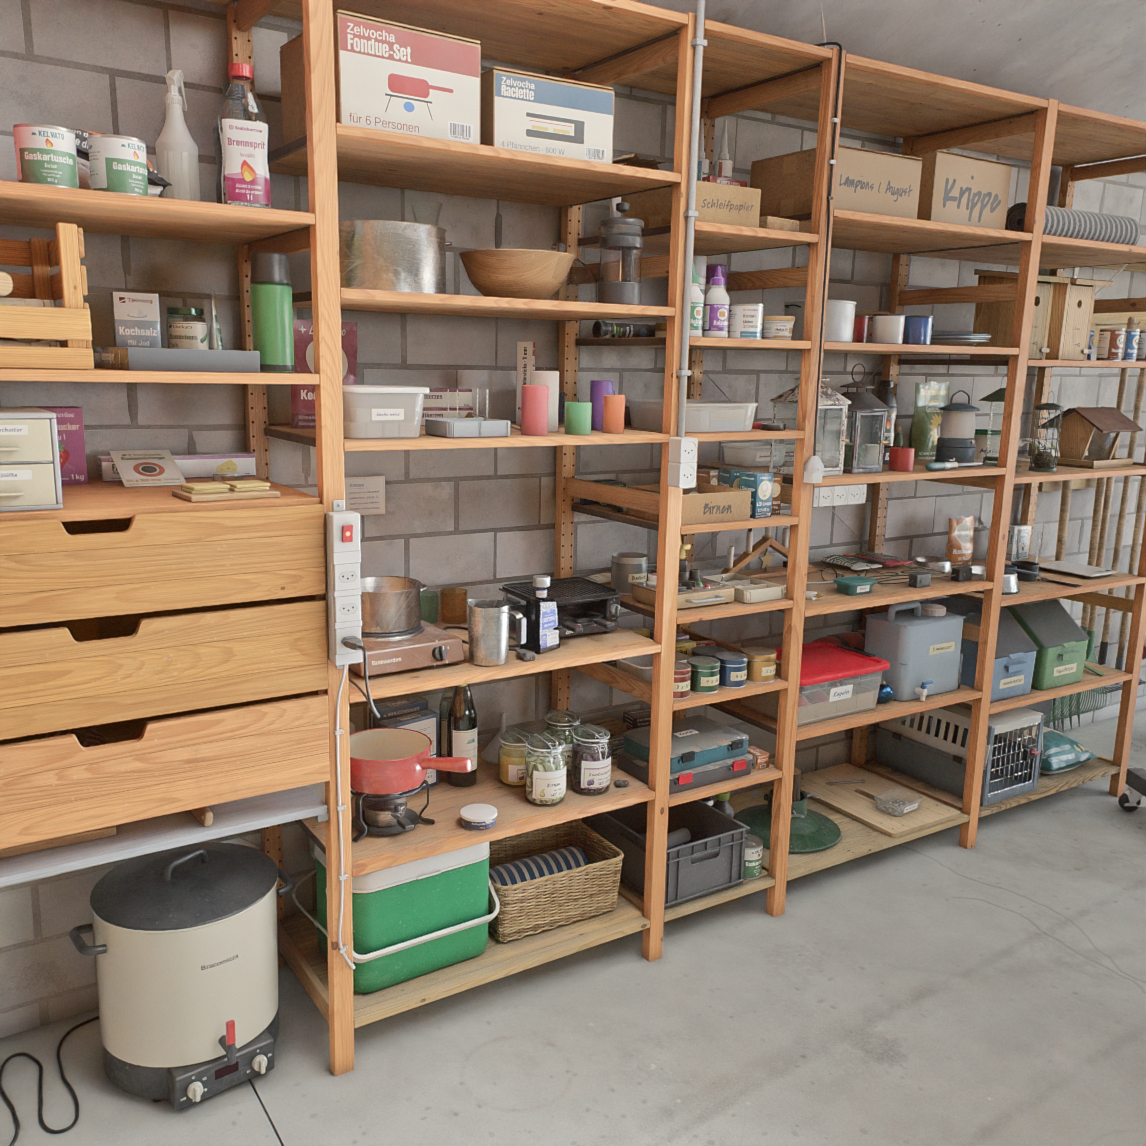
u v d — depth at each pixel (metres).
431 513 2.741
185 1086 2.153
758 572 3.248
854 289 3.420
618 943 2.816
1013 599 3.314
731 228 2.450
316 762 2.113
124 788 1.918
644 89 2.832
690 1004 2.559
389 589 2.478
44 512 1.784
